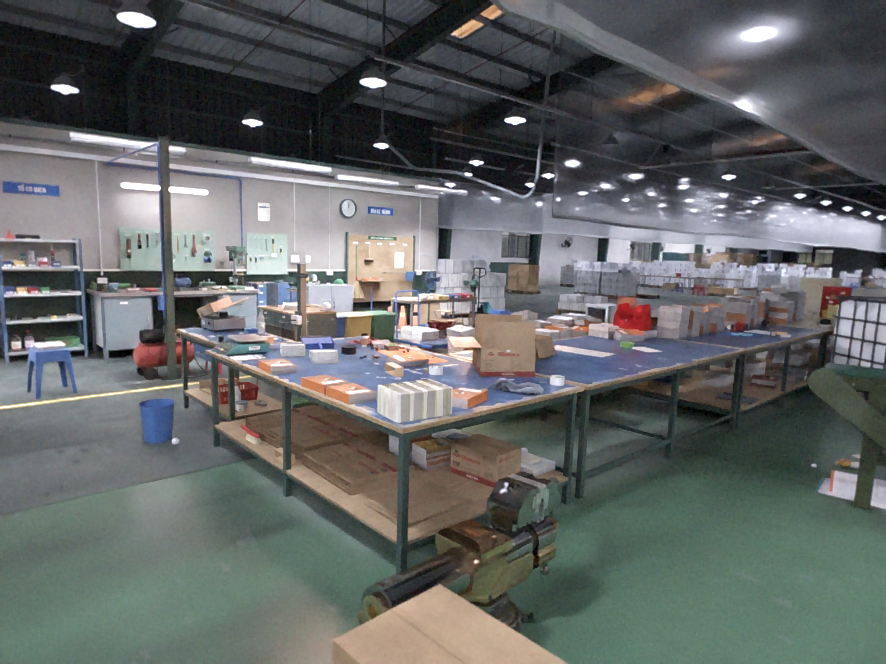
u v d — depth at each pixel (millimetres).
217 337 5022
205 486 3759
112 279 8303
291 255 10078
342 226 10734
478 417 3012
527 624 2463
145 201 8462
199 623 2402
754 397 5926
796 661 2287
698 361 4608
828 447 4956
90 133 7873
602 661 2252
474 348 4100
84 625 2367
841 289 8420
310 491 3401
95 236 8094
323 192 10382
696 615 2562
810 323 7727
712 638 2409
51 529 3140
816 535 3349
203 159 8867
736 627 2487
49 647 2233
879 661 2302
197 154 8862
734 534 3330
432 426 2745
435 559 2204
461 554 2273
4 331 7207
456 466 3625
